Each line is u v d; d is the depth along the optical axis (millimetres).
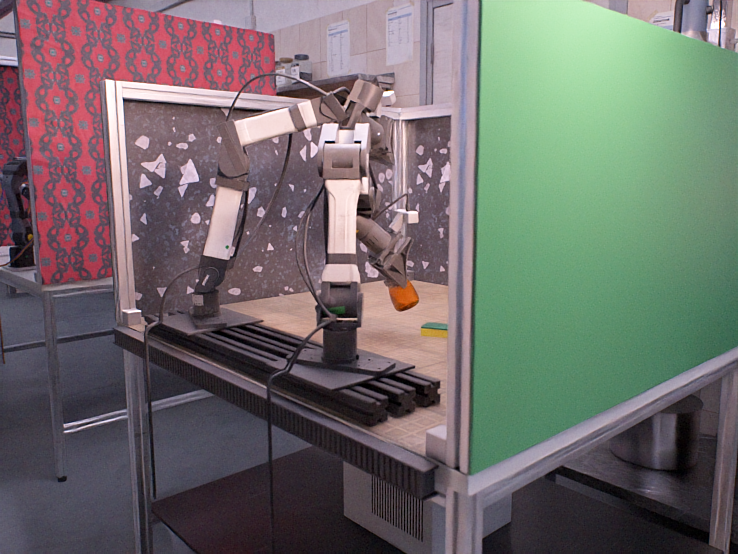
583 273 972
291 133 1574
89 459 2668
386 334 1585
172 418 3112
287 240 2084
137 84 1665
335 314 1143
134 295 1723
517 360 879
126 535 2106
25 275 2536
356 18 3679
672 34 1077
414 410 1068
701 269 1278
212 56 2679
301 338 1388
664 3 2430
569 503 1848
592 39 914
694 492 1976
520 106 818
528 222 860
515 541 1657
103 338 4641
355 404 1023
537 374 917
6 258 3055
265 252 2032
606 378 1060
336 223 1162
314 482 1974
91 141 2378
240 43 2765
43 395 3445
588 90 922
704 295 1304
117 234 1674
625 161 1020
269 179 2012
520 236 851
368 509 1698
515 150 822
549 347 931
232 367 1310
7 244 3585
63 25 2277
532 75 828
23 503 2315
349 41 3742
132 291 1718
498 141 796
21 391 3510
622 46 972
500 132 797
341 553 1605
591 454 2242
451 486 867
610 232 1013
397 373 1142
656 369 1189
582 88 911
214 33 2674
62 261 2360
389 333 1595
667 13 2425
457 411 852
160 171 1773
